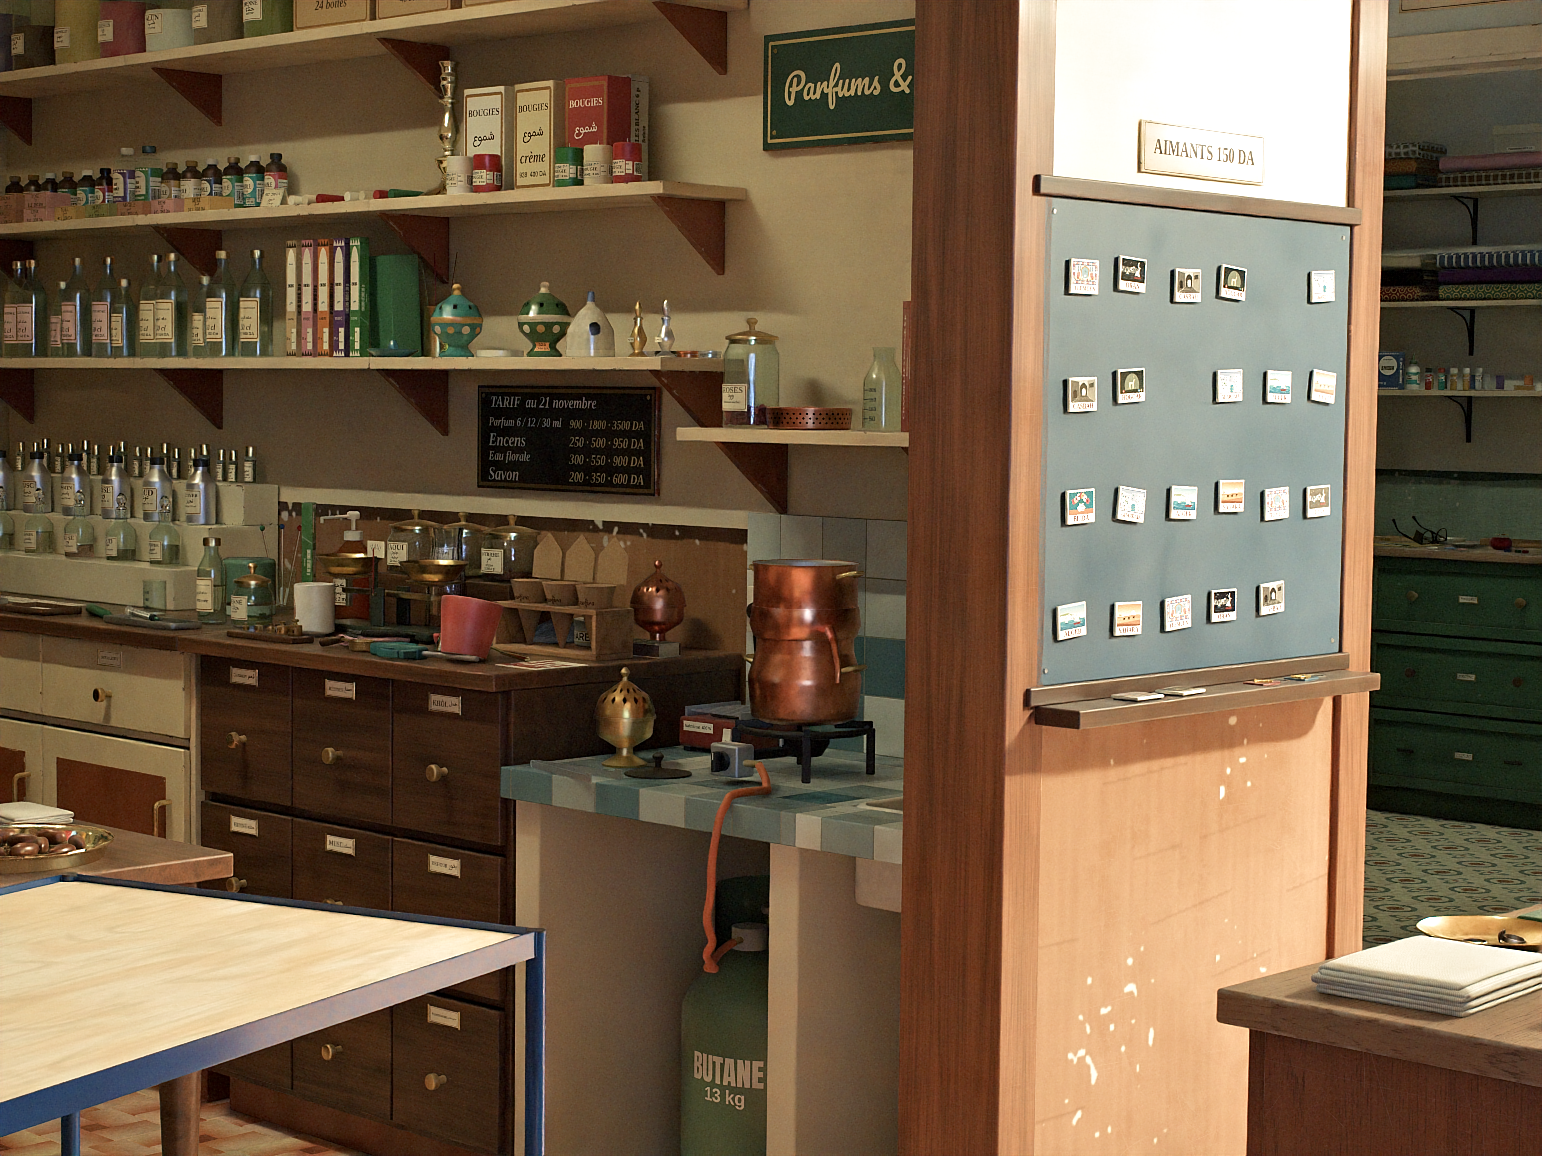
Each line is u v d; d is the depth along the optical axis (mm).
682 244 4888
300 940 2615
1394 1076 2029
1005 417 3488
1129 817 3740
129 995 2371
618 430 5002
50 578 5895
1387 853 8175
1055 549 3566
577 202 4870
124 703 5200
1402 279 9295
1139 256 3663
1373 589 8956
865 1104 4126
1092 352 3599
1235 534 3867
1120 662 3685
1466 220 9371
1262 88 3873
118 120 6116
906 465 4543
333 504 5629
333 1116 4893
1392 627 8913
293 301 5428
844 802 4061
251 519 5706
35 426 6411
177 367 5633
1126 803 3733
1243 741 3933
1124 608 3672
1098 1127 3729
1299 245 3943
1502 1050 1948
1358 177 4048
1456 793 8777
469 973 2535
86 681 5288
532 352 4969
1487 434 9351
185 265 5960
